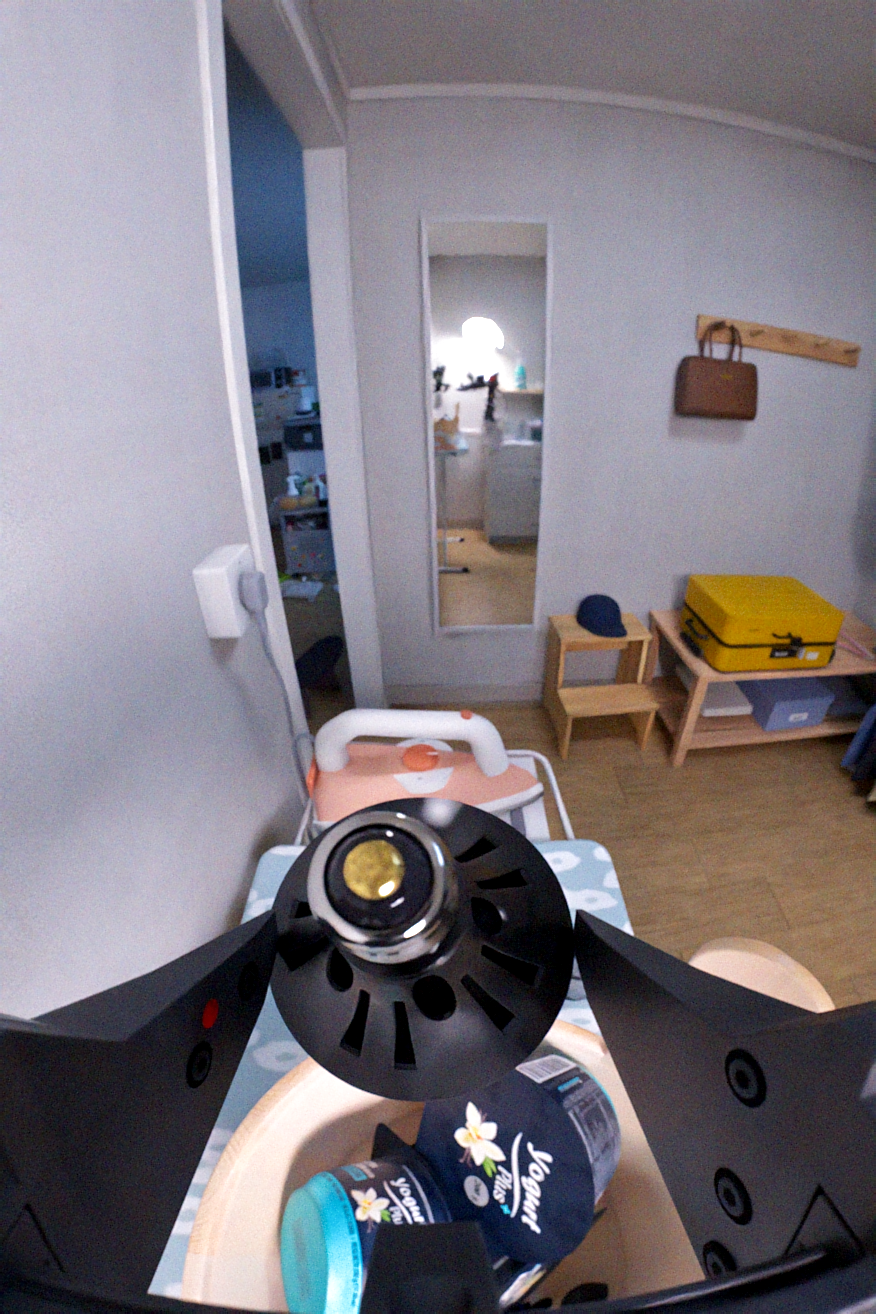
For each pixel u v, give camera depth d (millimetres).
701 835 1524
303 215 2167
